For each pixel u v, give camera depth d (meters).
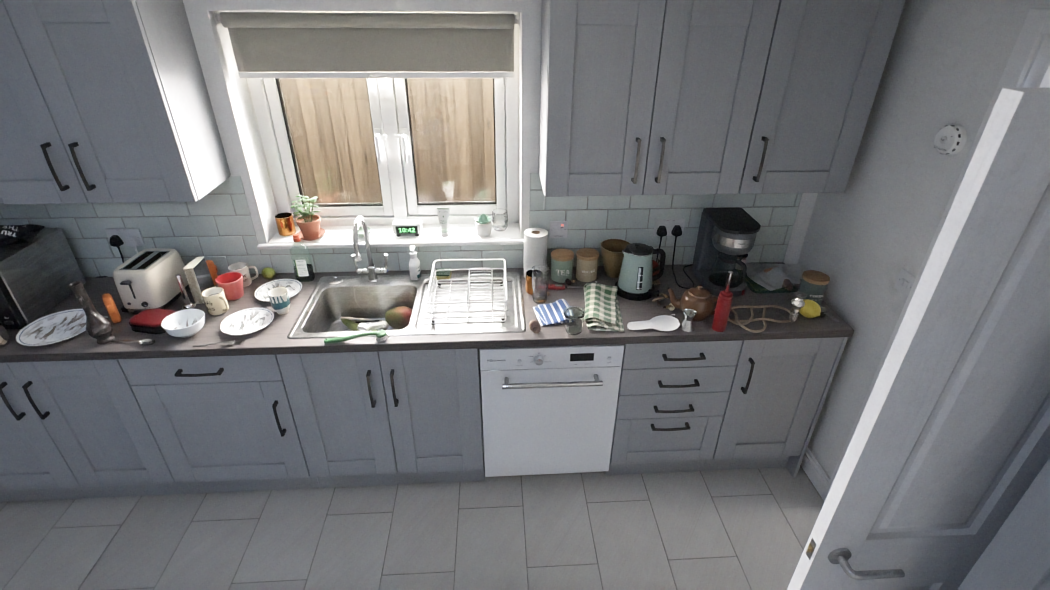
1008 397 1.007
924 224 1.909
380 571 2.205
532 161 2.372
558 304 2.290
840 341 2.229
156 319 2.128
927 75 1.881
